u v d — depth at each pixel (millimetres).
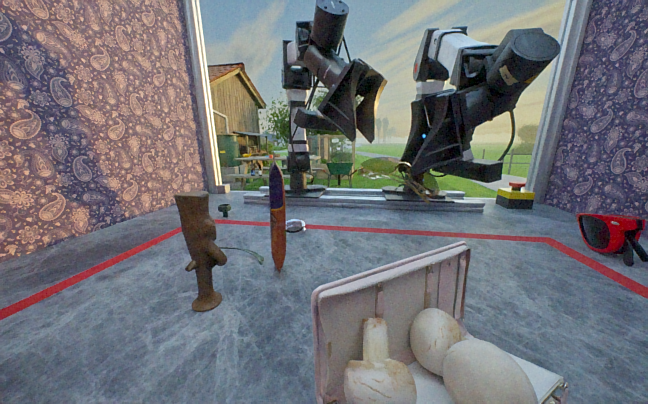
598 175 580
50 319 280
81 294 326
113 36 594
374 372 145
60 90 494
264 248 460
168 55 761
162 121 747
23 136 442
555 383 166
